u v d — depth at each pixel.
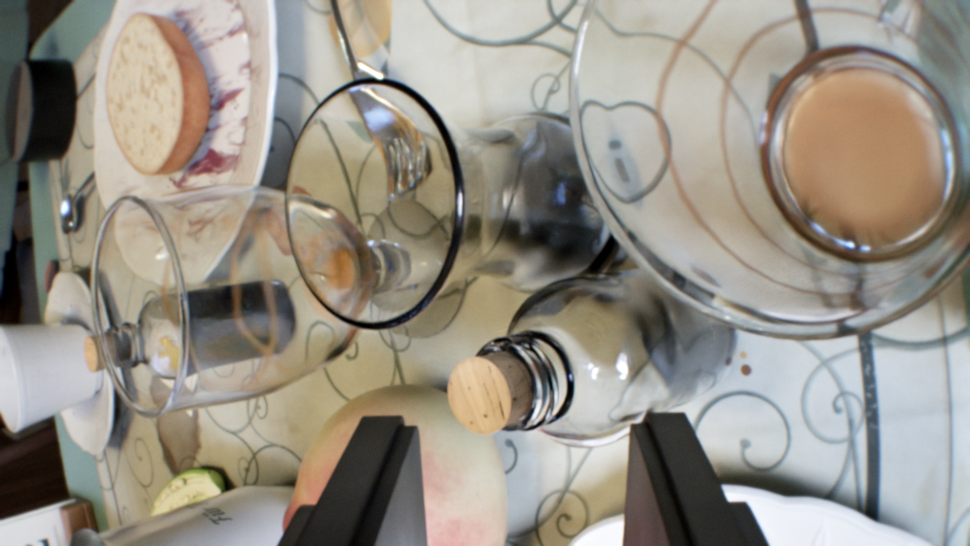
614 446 0.237
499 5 0.227
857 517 0.165
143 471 0.500
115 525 0.568
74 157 0.496
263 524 0.303
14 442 1.259
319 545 0.066
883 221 0.155
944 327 0.157
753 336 0.197
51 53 0.512
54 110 0.465
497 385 0.136
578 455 0.248
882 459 0.175
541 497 0.262
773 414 0.197
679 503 0.069
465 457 0.231
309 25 0.292
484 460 0.237
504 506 0.246
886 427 0.173
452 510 0.222
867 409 0.176
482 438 0.243
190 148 0.338
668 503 0.071
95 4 0.441
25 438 1.273
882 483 0.176
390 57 0.266
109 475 0.552
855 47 0.142
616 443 0.236
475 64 0.240
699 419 0.214
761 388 0.198
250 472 0.394
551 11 0.215
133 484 0.519
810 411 0.189
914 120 0.142
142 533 0.280
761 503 0.184
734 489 0.189
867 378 0.175
